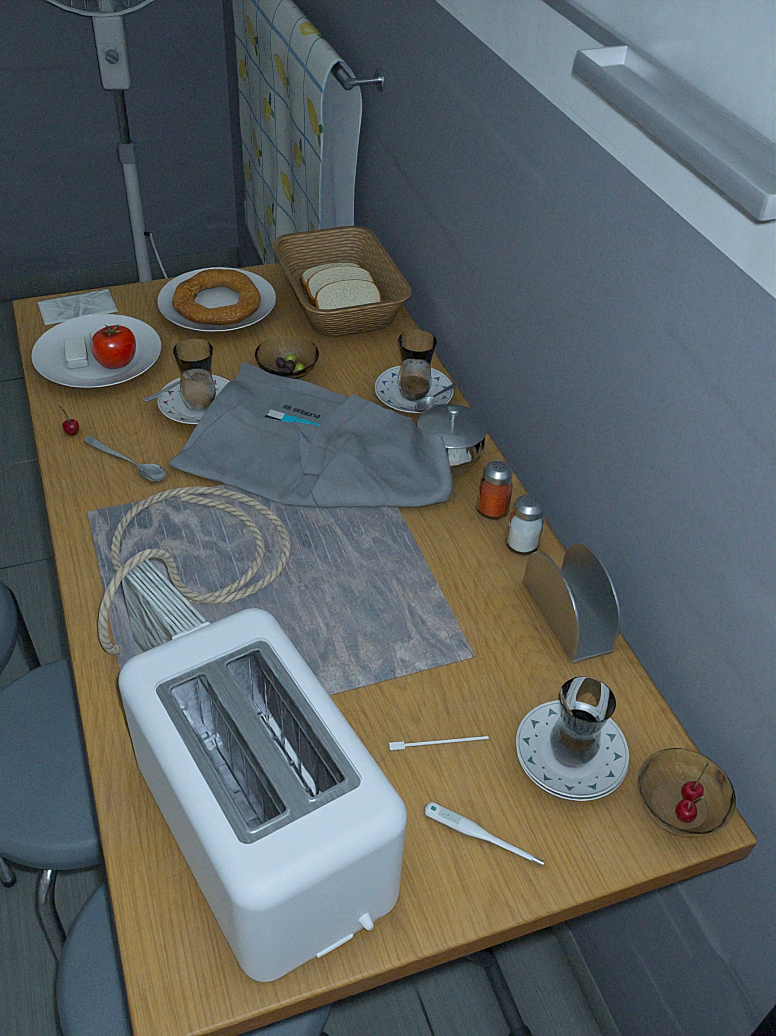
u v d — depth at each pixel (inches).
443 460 51.23
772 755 38.90
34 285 116.35
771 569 36.58
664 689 45.80
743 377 35.83
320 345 61.96
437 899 36.91
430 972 63.59
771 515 35.94
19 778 52.22
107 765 40.36
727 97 32.90
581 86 41.98
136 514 50.62
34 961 63.07
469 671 44.45
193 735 34.05
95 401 57.11
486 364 57.50
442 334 63.13
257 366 60.13
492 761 41.20
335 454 52.78
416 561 49.09
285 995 34.27
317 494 50.91
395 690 43.55
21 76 101.21
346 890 32.82
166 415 55.36
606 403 45.44
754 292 34.33
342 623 46.08
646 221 39.53
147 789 39.66
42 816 50.80
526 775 40.79
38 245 113.56
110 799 39.28
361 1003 62.07
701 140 32.82
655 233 39.12
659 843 38.87
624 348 43.02
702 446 39.08
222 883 31.15
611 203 41.65
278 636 37.30
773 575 36.54
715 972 46.73
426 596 47.48
